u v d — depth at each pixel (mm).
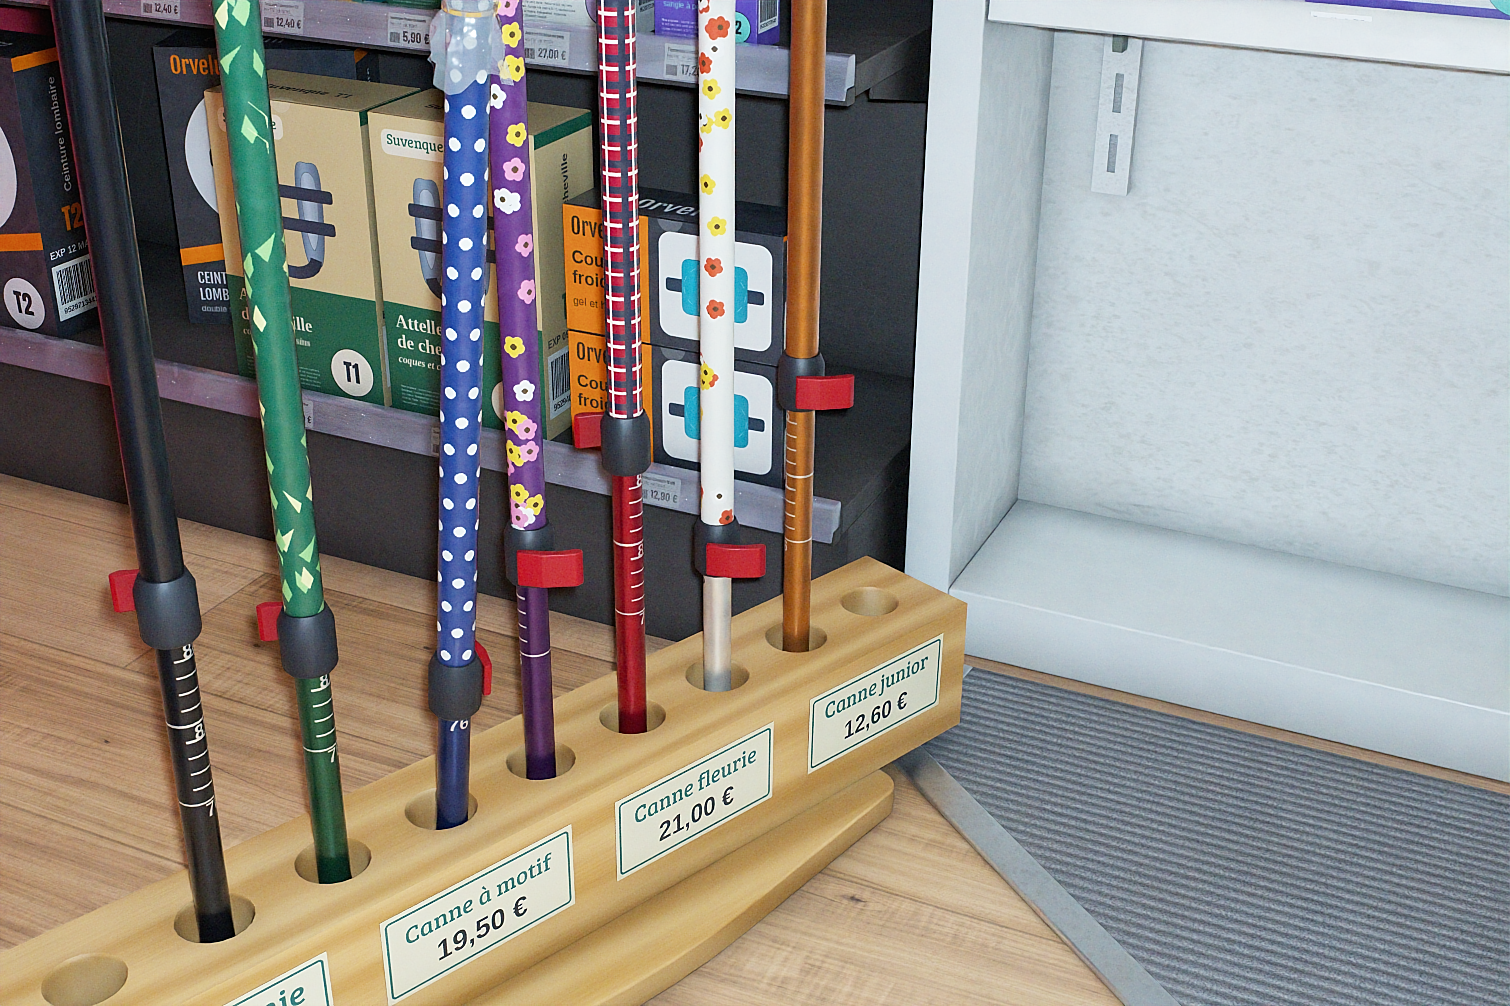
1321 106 1432
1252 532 1600
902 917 1239
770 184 1657
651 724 1250
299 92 1533
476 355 947
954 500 1497
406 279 1531
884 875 1280
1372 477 1534
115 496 1793
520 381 1052
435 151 1466
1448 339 1462
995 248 1464
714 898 1222
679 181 1696
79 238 1728
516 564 1100
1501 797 1364
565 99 1713
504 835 1106
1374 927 1228
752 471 1460
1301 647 1448
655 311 1438
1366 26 1223
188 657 955
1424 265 1447
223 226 1589
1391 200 1438
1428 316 1462
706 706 1238
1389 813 1345
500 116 984
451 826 1115
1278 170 1466
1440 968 1192
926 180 1393
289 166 1531
